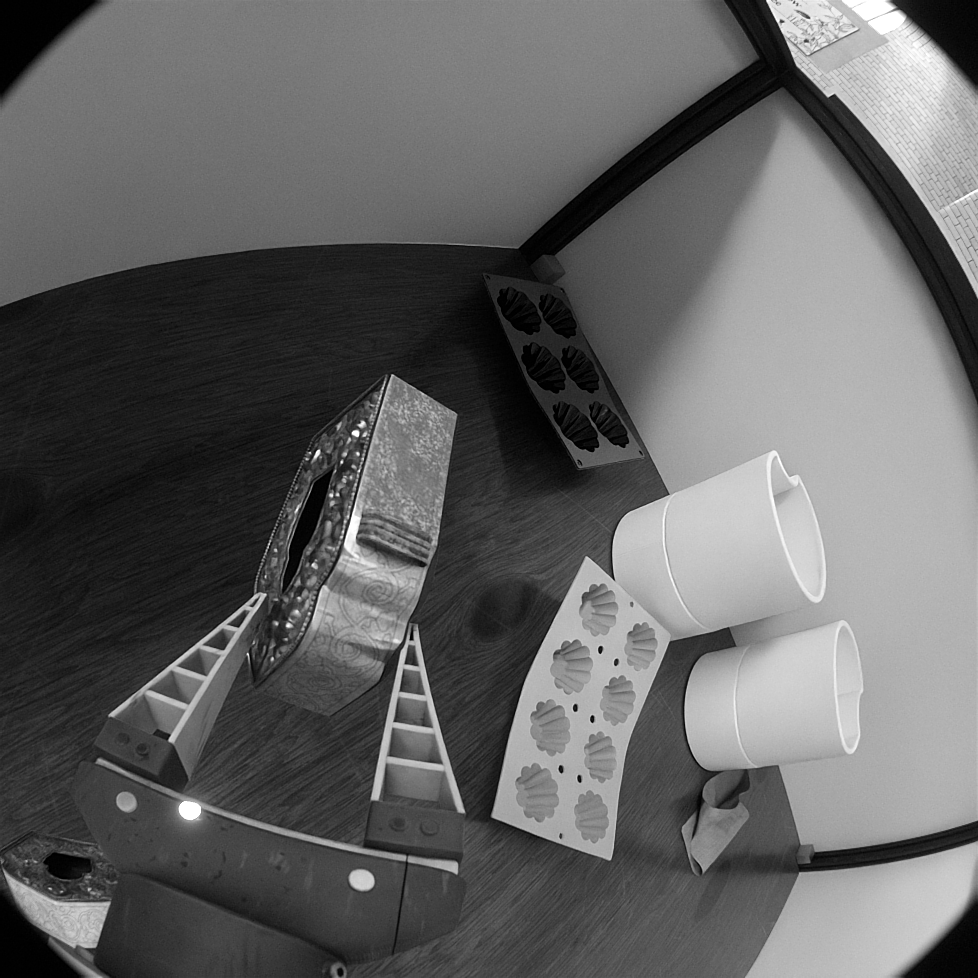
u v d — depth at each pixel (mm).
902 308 465
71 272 307
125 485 324
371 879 80
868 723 645
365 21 243
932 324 440
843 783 695
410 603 166
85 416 312
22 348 276
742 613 543
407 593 164
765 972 517
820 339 568
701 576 549
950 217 2595
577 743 474
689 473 778
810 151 462
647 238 686
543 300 716
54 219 238
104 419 324
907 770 588
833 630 540
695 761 634
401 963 296
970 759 478
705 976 484
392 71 315
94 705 252
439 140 445
